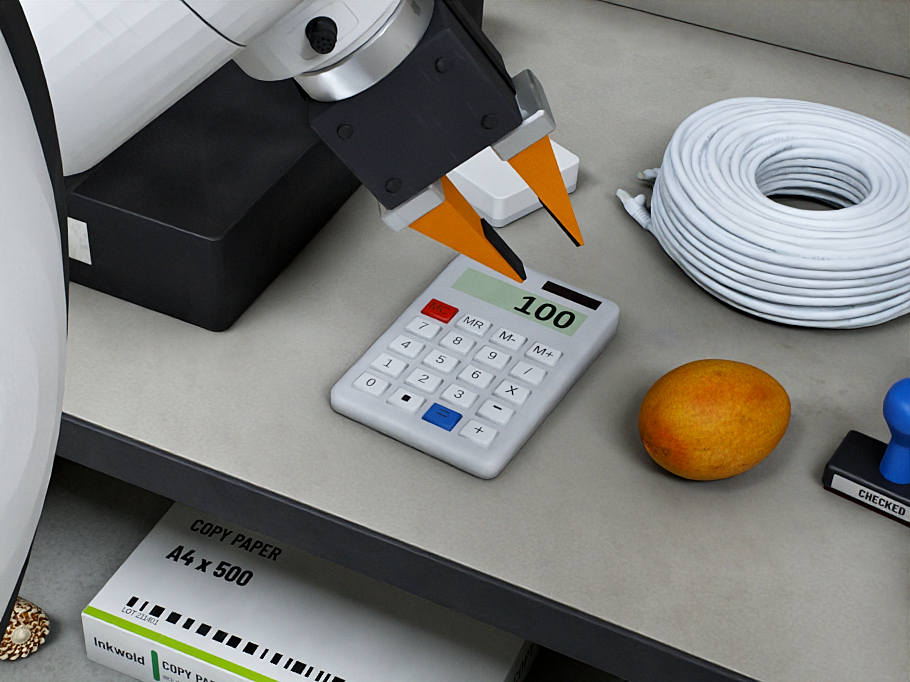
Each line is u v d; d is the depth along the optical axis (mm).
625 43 1136
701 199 893
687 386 774
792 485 807
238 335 876
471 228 685
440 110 627
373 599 1189
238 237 851
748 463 783
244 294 880
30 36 135
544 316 871
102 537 1293
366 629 1167
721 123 956
